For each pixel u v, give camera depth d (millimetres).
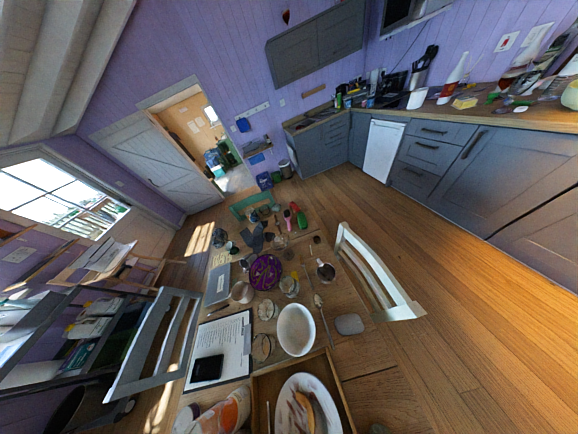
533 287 832
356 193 1888
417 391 727
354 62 1939
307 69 1670
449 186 1103
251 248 885
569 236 688
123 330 1255
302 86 1997
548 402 601
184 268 1992
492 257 987
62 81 1291
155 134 1978
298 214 906
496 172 842
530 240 814
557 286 805
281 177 2943
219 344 570
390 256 1216
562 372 634
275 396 420
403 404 346
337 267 628
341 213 1733
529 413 599
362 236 1431
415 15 1077
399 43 1498
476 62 1037
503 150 786
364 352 427
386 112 1359
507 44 919
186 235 2587
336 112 1890
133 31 1397
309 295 588
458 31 1096
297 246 779
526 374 660
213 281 784
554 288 805
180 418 438
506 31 910
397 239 1294
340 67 1944
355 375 402
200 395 484
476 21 1003
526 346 709
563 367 641
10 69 985
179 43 1507
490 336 767
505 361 701
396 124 1331
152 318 633
